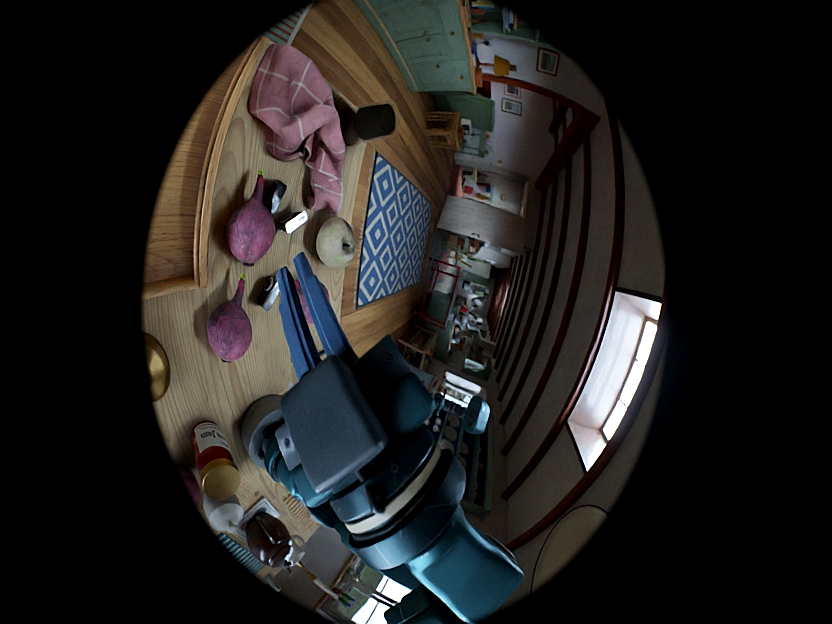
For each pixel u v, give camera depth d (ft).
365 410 0.181
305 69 0.399
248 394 0.743
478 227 11.152
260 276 0.733
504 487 5.087
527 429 5.728
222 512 0.285
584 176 3.573
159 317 0.208
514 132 9.330
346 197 1.171
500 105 9.143
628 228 1.748
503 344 14.072
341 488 0.168
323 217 1.041
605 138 1.890
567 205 5.544
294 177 0.743
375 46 2.382
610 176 2.182
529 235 10.635
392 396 0.241
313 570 1.786
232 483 0.371
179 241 0.260
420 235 9.546
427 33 1.989
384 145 4.573
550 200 8.097
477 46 2.527
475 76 3.150
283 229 0.719
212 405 0.494
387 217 6.024
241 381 0.692
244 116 0.340
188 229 0.290
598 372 2.798
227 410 0.591
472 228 11.248
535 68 2.182
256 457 0.664
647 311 1.448
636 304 1.801
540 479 3.379
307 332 0.359
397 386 0.249
